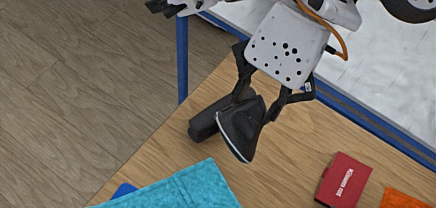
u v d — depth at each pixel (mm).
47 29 2030
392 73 1118
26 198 1595
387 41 1175
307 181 879
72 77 1893
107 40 2010
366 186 879
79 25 2051
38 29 2028
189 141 914
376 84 1096
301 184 875
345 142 930
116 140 1746
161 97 1862
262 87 993
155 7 973
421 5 536
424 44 1179
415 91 1091
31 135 1735
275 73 692
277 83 1001
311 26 656
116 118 1798
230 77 1003
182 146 907
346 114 1705
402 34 1193
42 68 1911
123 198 834
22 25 2038
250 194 859
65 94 1846
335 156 911
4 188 1609
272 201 854
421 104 1071
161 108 1834
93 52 1970
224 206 835
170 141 911
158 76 1917
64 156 1696
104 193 844
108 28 2048
